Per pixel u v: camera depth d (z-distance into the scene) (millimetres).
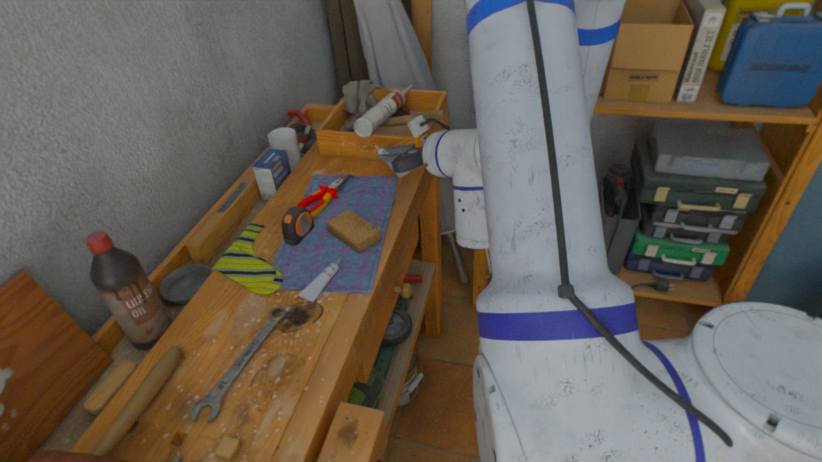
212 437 733
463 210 971
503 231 499
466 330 1931
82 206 889
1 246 763
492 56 514
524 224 482
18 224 782
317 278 951
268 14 1397
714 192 1510
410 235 1193
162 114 1046
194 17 1108
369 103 1498
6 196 761
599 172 2074
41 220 816
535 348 449
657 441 428
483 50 524
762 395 431
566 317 443
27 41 765
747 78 1281
